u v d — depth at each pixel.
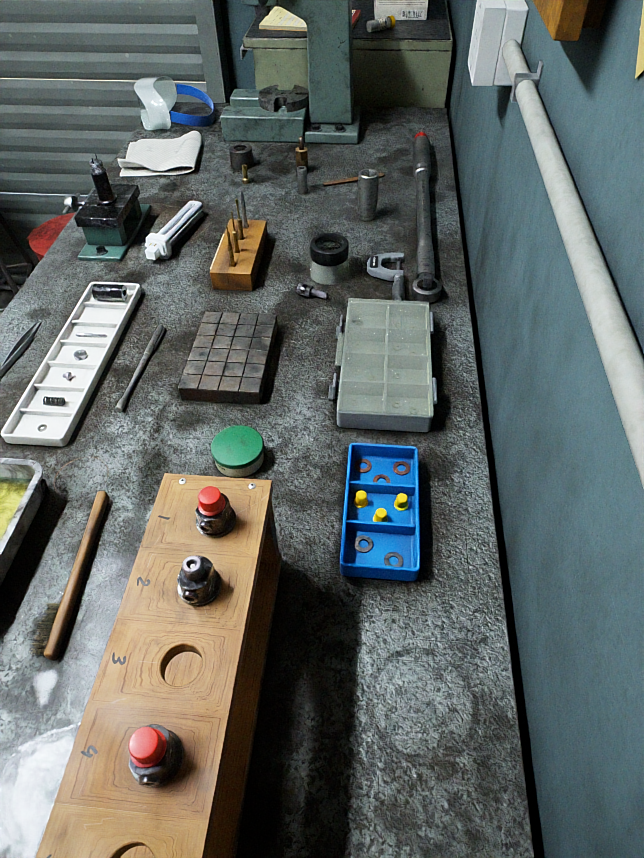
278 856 0.423
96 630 0.535
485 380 0.761
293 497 0.629
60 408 0.715
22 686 0.504
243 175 1.086
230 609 0.411
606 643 0.351
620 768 0.324
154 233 0.985
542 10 0.439
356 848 0.426
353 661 0.514
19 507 0.577
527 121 0.533
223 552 0.440
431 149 1.183
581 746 0.380
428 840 0.428
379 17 1.358
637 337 0.335
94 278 0.902
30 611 0.548
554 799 0.423
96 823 0.329
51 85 1.866
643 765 0.299
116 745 0.355
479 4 0.686
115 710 0.368
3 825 0.438
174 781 0.342
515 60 0.620
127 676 0.381
